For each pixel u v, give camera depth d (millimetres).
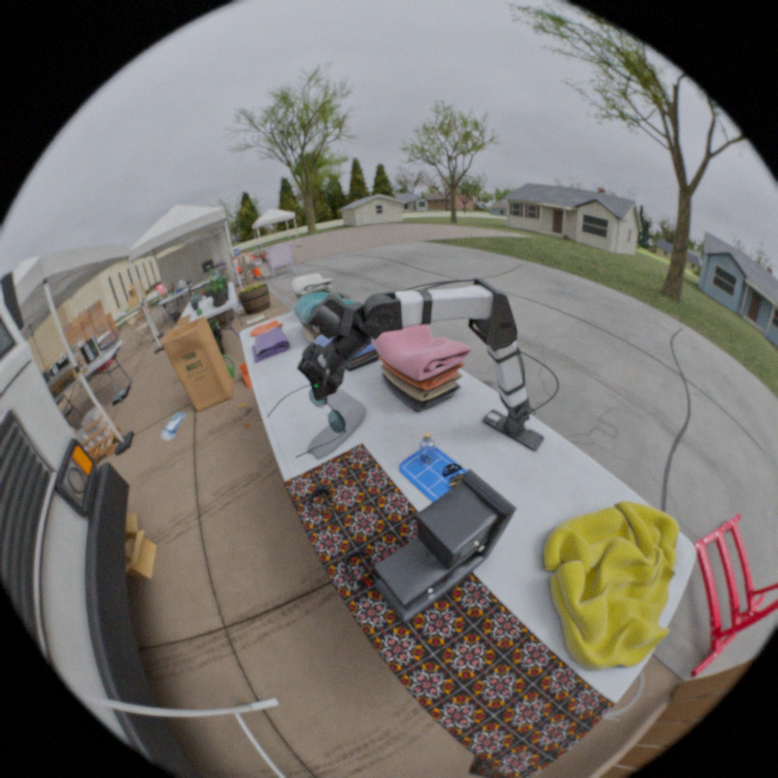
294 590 1056
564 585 376
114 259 2357
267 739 382
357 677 732
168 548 1137
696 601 541
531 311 3429
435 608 440
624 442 1560
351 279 5264
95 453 1606
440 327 3080
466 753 375
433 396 864
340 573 507
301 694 636
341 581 492
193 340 1822
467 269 5434
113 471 883
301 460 765
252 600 989
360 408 897
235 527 1314
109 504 738
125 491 932
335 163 23382
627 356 2462
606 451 1530
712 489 1026
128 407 2419
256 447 1812
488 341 518
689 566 330
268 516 1383
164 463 1693
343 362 517
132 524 1018
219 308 2315
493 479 672
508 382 632
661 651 448
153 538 1168
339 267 6531
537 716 208
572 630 317
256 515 1385
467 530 368
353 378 1071
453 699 280
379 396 971
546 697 239
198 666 617
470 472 426
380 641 388
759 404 1453
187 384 1999
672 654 387
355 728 518
